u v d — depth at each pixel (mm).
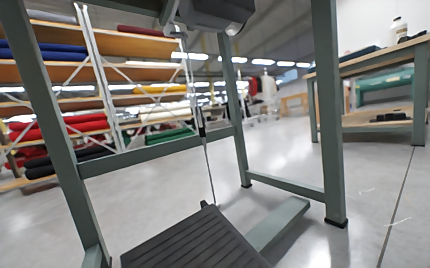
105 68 1738
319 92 391
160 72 2186
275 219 431
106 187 1184
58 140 366
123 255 313
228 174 971
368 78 3253
